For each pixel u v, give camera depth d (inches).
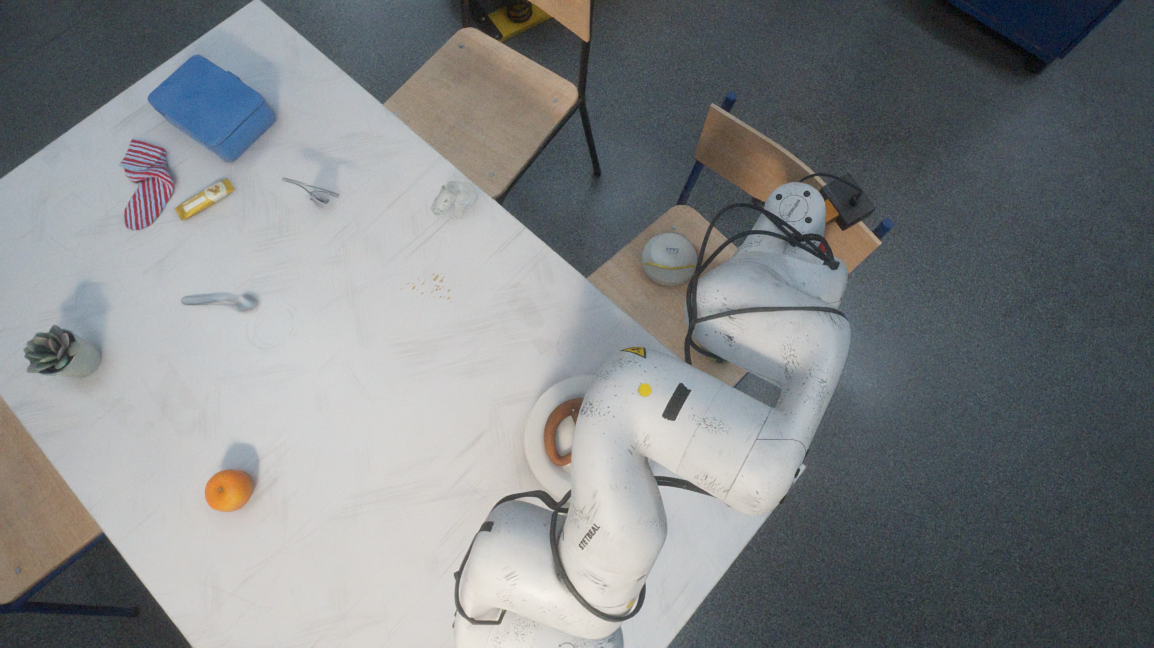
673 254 51.58
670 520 36.03
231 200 42.94
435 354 39.30
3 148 78.04
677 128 79.83
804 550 62.66
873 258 73.81
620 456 18.26
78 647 59.03
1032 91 82.43
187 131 42.75
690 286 21.18
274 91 46.10
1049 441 66.59
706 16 86.23
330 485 36.52
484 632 22.85
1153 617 60.72
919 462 65.73
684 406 18.28
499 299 40.61
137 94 45.92
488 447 37.36
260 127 44.09
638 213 75.58
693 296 20.77
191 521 35.76
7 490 46.88
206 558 35.09
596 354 39.40
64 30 84.56
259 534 35.56
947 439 66.58
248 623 33.98
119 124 45.01
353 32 84.75
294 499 36.23
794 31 85.47
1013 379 68.91
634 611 21.11
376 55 83.43
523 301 40.57
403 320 40.06
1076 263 73.84
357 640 33.75
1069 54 84.65
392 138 44.76
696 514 36.16
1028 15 77.57
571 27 54.10
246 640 33.69
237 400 38.19
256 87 46.21
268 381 38.61
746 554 62.50
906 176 77.72
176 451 37.10
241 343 39.43
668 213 55.48
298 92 46.08
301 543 35.42
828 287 25.99
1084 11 72.88
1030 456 66.03
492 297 40.65
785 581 61.66
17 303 40.22
